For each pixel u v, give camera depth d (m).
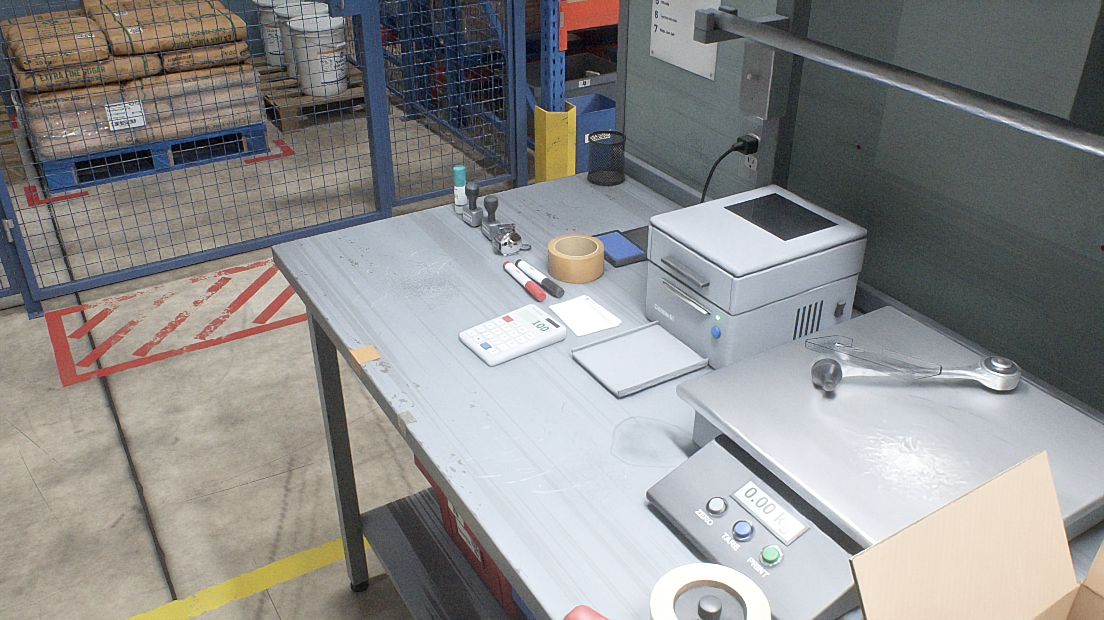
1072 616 0.808
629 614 1.012
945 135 1.391
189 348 3.117
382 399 1.371
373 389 1.400
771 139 1.587
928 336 1.311
